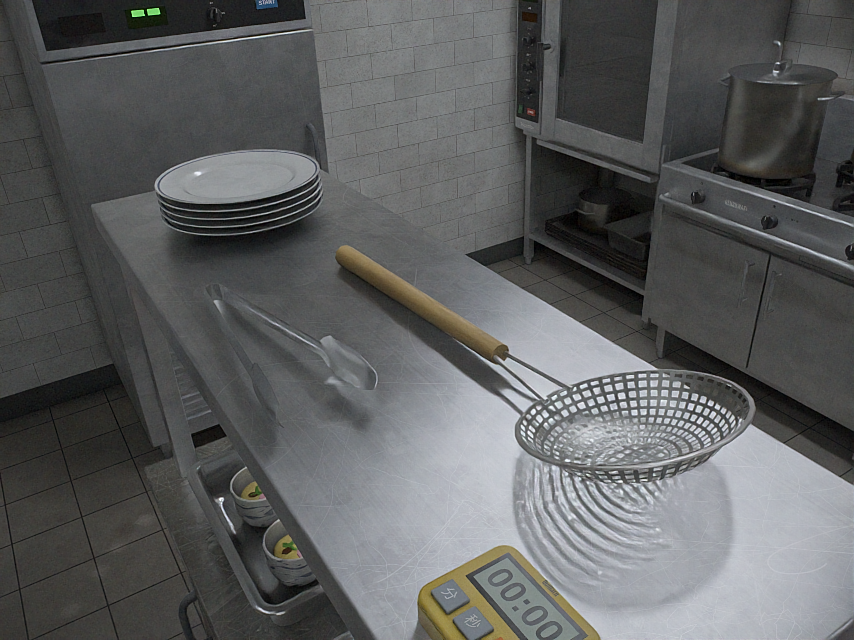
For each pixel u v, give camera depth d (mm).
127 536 2206
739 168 2381
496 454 489
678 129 2682
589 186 3878
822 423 2529
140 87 1904
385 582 401
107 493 2373
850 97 2609
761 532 421
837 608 374
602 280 3525
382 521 441
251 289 715
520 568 382
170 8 1864
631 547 415
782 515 431
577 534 425
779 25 2745
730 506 439
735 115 2340
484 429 513
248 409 544
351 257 724
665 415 499
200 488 1037
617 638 365
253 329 647
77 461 2519
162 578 2061
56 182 2497
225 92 2025
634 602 383
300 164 889
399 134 3136
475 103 3278
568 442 494
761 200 2233
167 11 1864
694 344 2711
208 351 618
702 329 2629
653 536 421
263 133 2130
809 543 412
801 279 2230
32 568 2112
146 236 843
